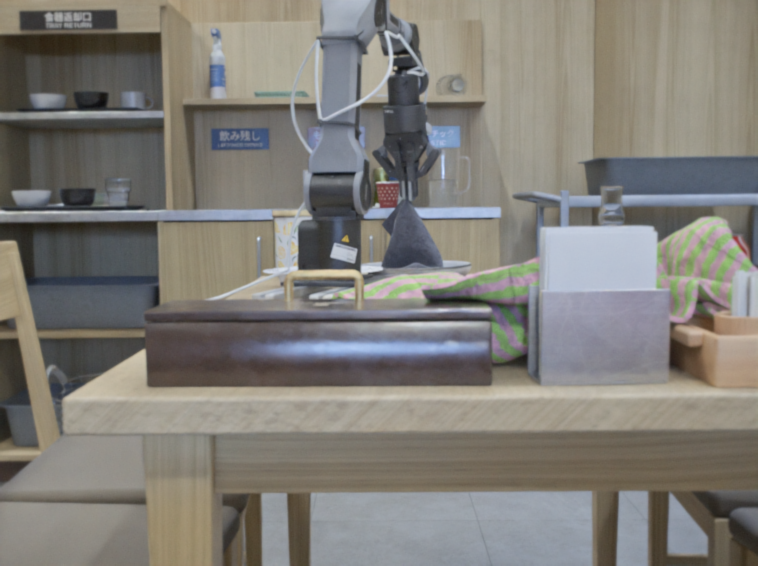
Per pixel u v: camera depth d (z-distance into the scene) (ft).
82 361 11.136
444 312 2.391
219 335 2.414
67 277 10.751
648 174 9.511
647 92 10.813
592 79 10.807
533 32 10.765
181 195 10.124
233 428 2.316
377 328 2.400
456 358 2.401
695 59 10.770
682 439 2.517
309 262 4.363
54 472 4.925
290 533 6.074
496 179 10.931
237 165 10.890
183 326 2.415
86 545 3.857
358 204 4.267
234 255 9.254
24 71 10.770
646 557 7.481
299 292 4.151
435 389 2.375
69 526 4.089
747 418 2.296
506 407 2.302
